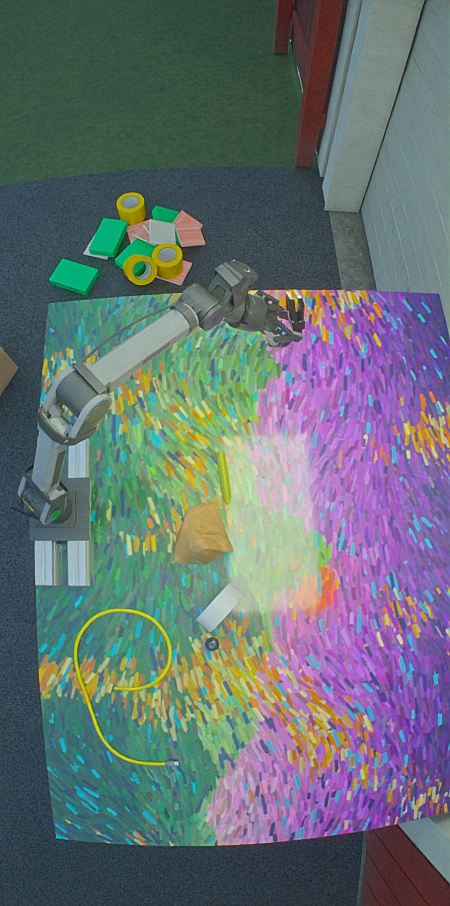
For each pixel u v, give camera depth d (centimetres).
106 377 84.2
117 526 118.9
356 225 243.7
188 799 102.1
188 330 93.3
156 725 107.1
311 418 125.1
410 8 125.6
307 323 131.6
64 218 246.4
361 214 245.7
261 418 125.1
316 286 234.0
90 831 99.3
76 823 99.9
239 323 104.4
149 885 165.6
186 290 94.2
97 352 129.9
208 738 106.2
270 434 124.1
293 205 246.8
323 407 125.7
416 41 139.0
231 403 126.1
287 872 167.1
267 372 128.1
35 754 182.1
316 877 165.8
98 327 131.8
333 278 235.2
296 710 107.7
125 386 127.5
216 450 123.2
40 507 100.2
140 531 118.6
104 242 235.0
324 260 237.8
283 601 114.3
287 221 244.0
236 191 249.3
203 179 251.7
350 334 130.8
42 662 110.7
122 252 233.5
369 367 128.4
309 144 236.8
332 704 107.9
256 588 115.1
